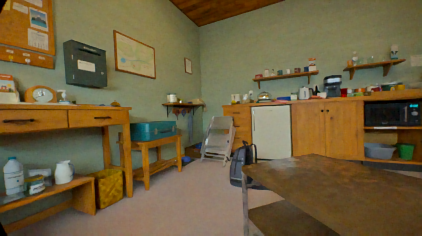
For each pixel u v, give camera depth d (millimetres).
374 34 2334
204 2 2793
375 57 2339
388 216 470
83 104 1509
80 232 1089
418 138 1889
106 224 1156
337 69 2529
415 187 628
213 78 3441
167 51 2612
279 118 2357
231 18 3220
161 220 1173
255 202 1358
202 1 2765
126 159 1502
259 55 3021
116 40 1817
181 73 2940
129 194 1514
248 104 2545
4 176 1015
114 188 1434
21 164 1074
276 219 891
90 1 1610
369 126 2023
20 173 1059
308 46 2681
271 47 2925
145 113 2183
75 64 1374
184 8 2927
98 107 1261
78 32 1509
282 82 2873
